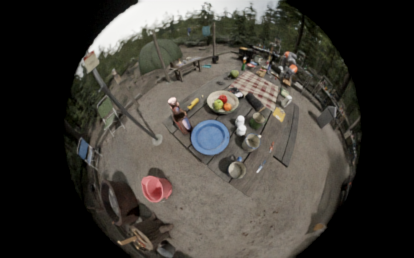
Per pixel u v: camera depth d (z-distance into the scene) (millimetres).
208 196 977
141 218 689
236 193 983
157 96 1907
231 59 2968
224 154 497
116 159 1148
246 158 485
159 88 2079
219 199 955
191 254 423
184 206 901
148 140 1357
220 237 653
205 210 882
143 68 2520
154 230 490
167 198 940
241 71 956
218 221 797
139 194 909
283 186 944
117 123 1598
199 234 681
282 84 873
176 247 487
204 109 652
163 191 754
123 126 1412
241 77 871
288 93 758
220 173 449
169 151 1268
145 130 1034
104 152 1188
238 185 414
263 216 767
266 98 704
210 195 983
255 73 951
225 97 613
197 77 2201
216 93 658
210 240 625
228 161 478
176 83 2116
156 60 2560
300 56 1244
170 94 1896
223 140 516
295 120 971
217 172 452
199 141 525
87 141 1105
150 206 841
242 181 423
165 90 1998
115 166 1074
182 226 739
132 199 767
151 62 2533
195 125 589
